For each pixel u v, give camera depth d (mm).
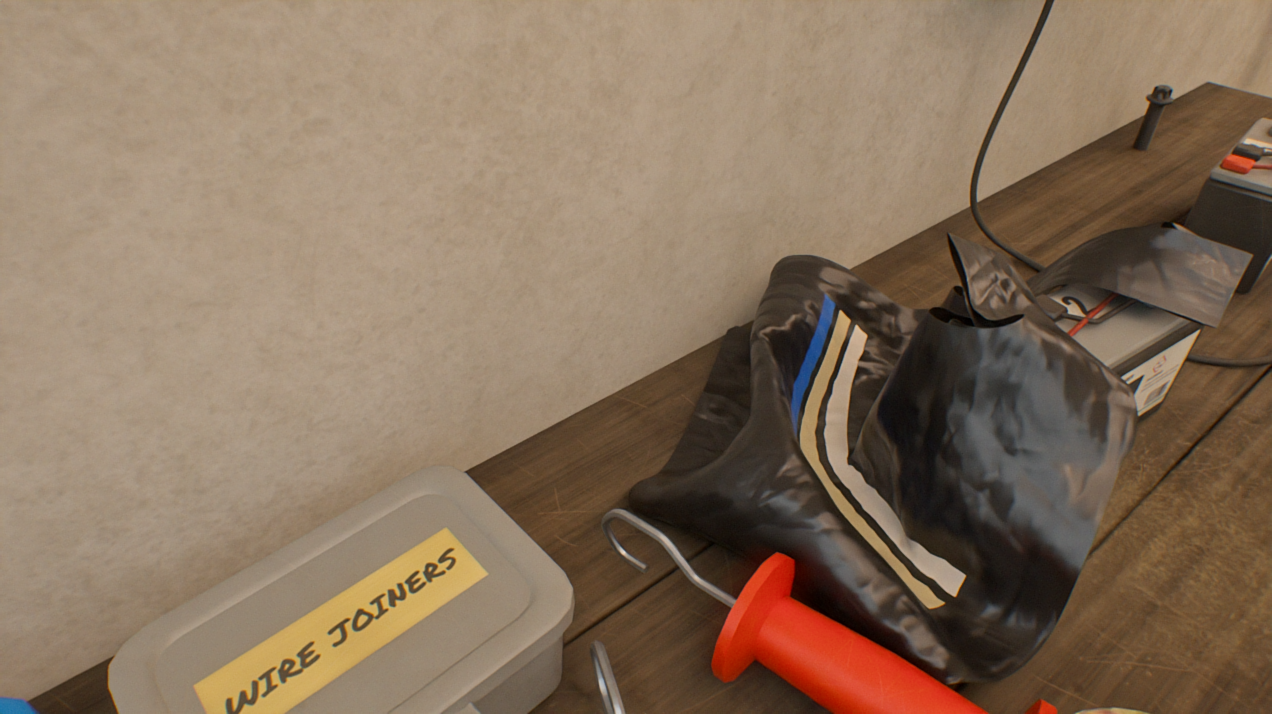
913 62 603
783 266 574
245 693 317
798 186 589
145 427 362
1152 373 489
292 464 425
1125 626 417
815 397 539
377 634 337
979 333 391
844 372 563
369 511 387
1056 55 744
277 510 433
